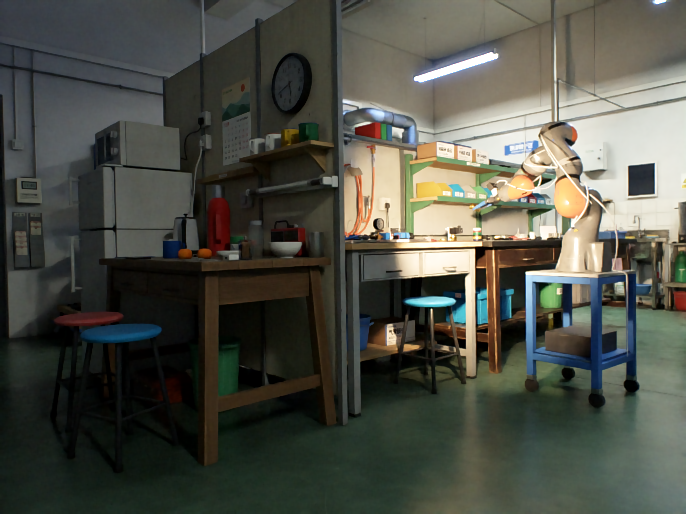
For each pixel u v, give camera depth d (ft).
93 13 16.373
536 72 23.562
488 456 6.237
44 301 15.482
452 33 24.244
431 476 5.729
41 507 5.181
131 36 17.169
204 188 10.335
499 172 13.064
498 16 22.482
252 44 8.921
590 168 21.488
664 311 18.299
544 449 6.419
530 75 23.782
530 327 8.816
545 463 6.017
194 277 6.483
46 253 15.513
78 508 5.149
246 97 9.088
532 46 23.675
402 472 5.840
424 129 27.243
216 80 9.899
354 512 4.990
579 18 22.063
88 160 16.291
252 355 9.169
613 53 21.080
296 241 7.661
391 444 6.654
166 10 17.968
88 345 6.408
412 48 26.045
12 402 8.721
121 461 5.984
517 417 7.593
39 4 15.362
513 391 8.902
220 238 8.809
